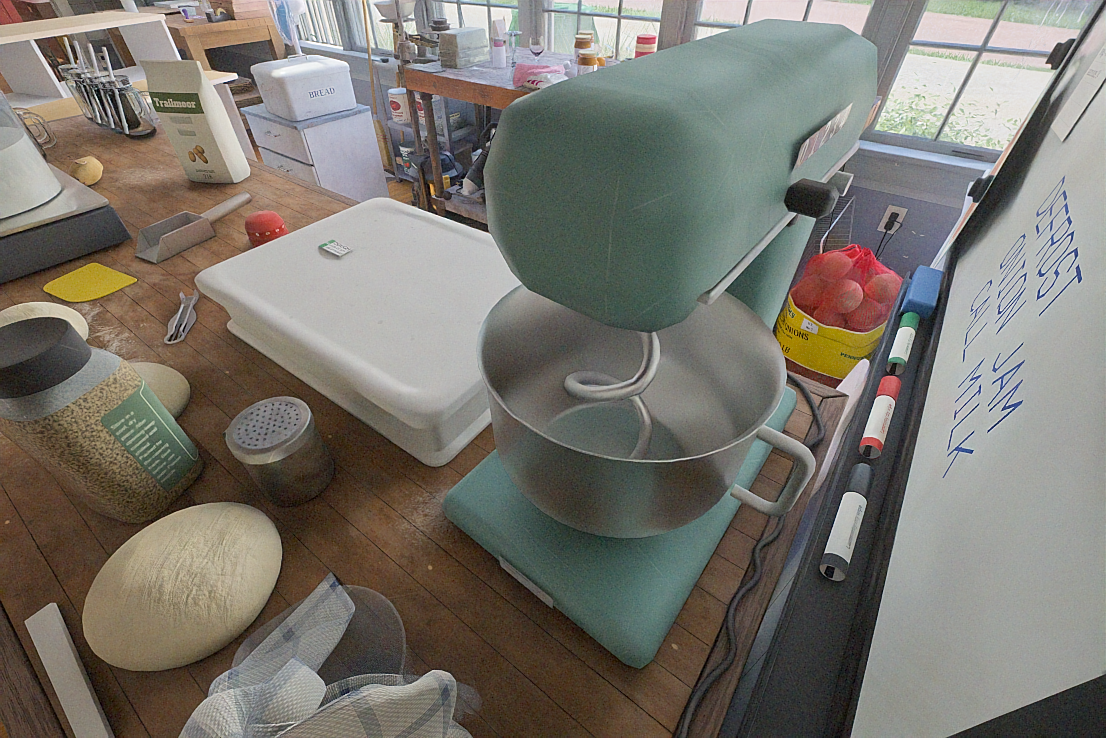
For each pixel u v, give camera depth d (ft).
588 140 0.662
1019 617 0.635
